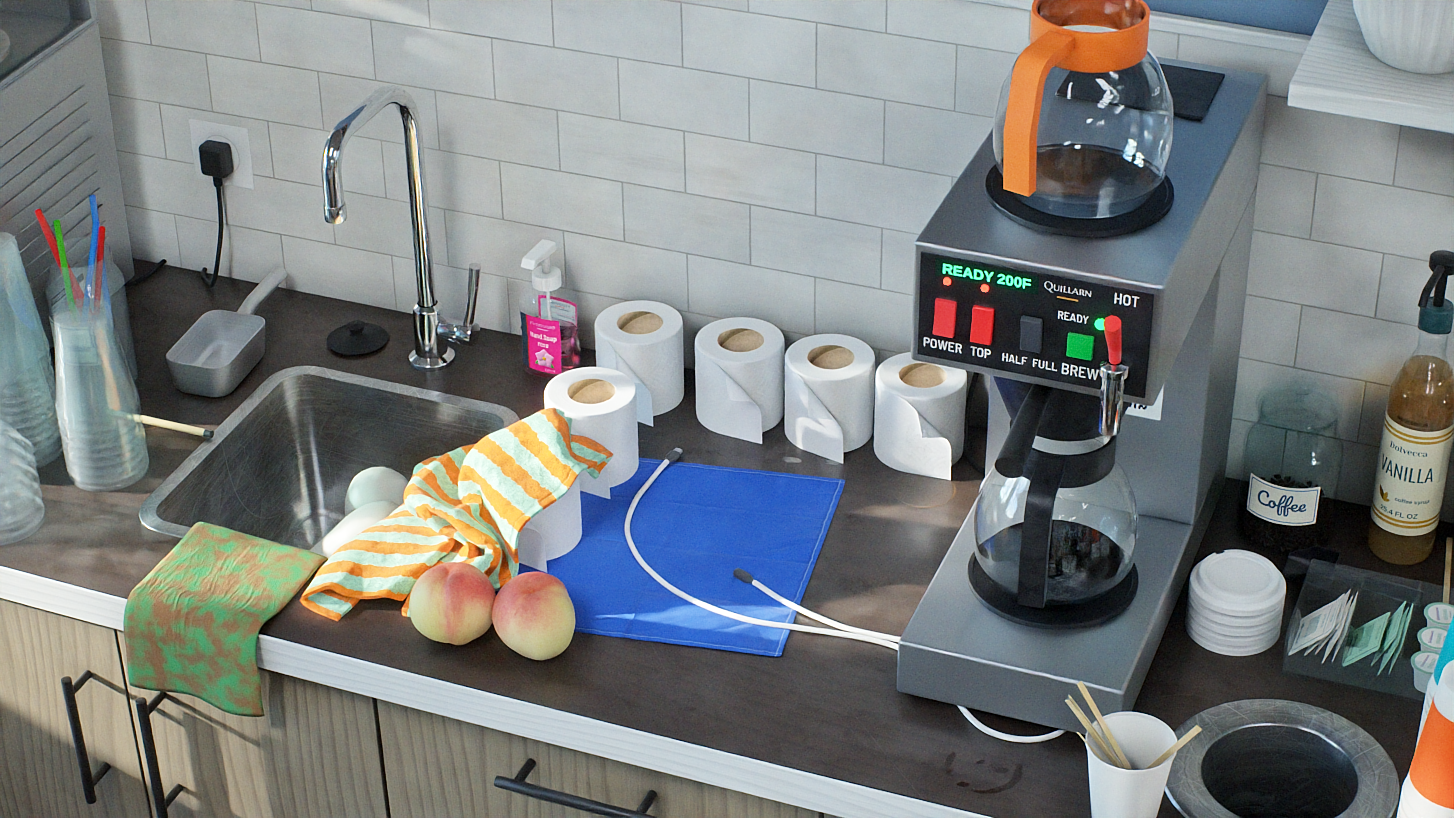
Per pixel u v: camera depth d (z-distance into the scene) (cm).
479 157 286.2
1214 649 246.3
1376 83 221.1
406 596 254.4
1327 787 237.3
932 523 265.0
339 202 262.8
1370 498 265.9
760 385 276.1
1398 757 232.8
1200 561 258.8
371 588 253.7
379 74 285.3
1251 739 237.9
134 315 302.5
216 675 253.3
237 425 282.1
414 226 282.7
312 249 302.4
